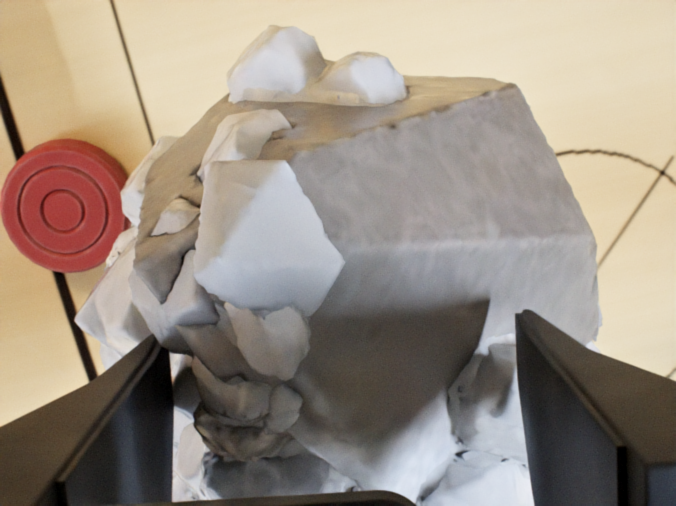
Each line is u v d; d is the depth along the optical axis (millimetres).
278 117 219
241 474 222
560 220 241
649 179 334
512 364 232
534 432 211
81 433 175
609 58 325
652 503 150
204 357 204
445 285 221
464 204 224
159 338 210
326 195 203
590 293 252
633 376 183
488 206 228
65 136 337
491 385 230
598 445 168
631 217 337
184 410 229
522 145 242
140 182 240
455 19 324
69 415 183
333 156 207
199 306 199
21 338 355
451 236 219
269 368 195
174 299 202
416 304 217
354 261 203
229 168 198
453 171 226
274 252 192
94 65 331
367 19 325
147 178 235
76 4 327
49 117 336
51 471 161
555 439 194
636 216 337
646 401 172
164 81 332
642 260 341
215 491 221
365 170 211
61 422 180
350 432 219
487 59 327
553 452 197
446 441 238
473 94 241
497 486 240
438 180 222
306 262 195
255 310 195
